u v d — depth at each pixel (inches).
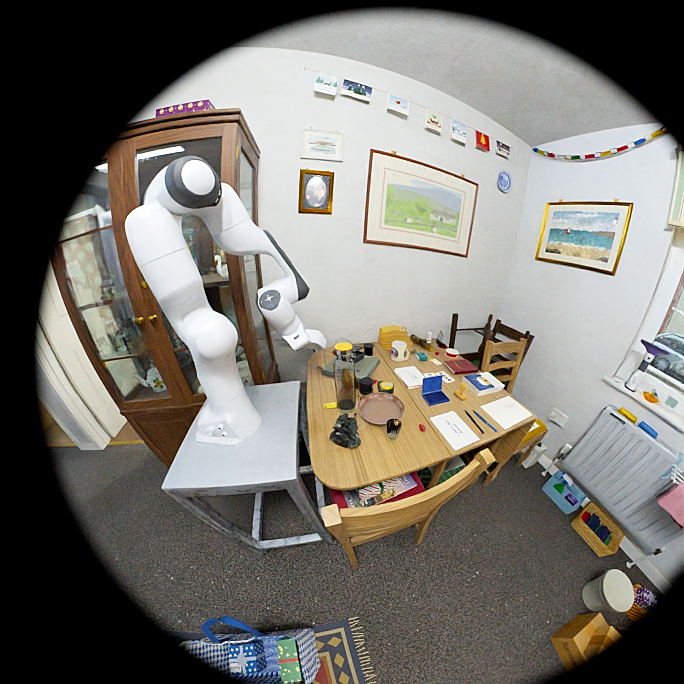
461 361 44.52
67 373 21.36
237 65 11.40
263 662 10.62
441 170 35.18
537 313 51.14
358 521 12.36
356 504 25.26
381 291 46.42
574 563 25.78
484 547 32.42
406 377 37.44
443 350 50.72
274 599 20.48
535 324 52.31
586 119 19.30
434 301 53.23
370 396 30.82
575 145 26.86
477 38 10.63
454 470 41.46
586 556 26.34
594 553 26.36
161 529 22.96
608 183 24.64
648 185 17.68
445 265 48.87
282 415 24.12
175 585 15.75
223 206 12.19
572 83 12.85
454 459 45.67
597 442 34.01
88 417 26.95
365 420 27.19
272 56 12.54
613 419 30.90
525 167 40.29
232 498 35.19
